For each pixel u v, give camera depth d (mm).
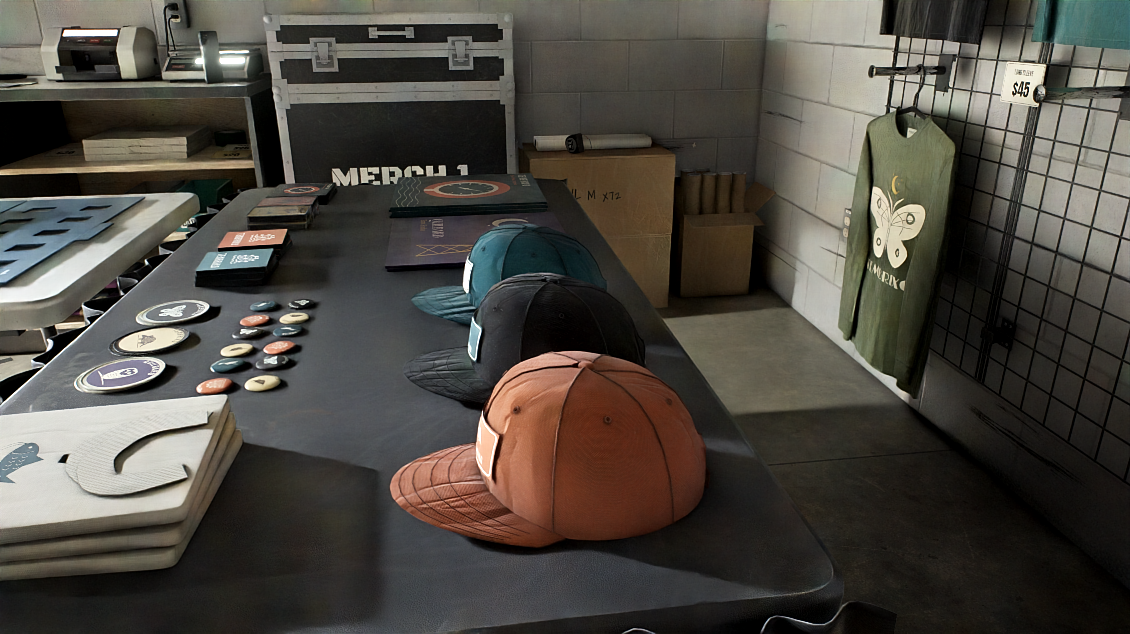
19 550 562
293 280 1209
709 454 727
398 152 2686
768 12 3284
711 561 585
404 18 2538
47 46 2631
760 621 545
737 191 3237
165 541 577
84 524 565
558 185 1868
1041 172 1813
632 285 1179
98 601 549
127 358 925
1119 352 1626
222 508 651
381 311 1081
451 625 525
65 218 1555
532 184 1770
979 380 1988
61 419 702
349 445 746
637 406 613
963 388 2140
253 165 2656
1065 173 1742
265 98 2791
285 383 872
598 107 3328
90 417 706
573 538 605
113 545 572
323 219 1569
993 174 1974
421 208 1575
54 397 842
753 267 3608
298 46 2523
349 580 568
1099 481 1696
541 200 1618
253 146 2630
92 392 850
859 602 551
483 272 1022
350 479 691
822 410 2377
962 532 1817
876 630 552
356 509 649
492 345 818
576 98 3302
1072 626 1538
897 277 2177
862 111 2582
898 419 2322
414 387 861
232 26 3023
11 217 1559
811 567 579
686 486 630
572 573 574
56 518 564
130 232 1482
